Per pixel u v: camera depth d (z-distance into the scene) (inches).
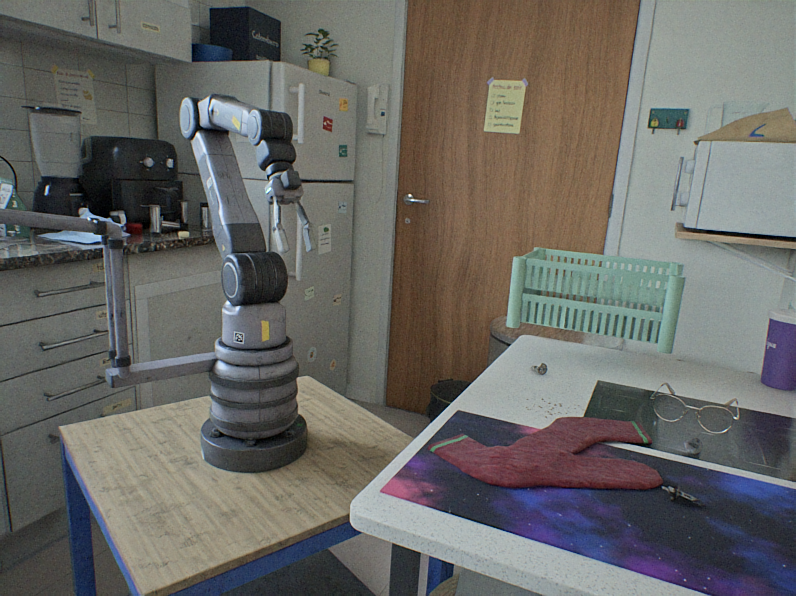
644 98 83.05
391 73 98.35
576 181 89.24
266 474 41.06
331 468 42.41
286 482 40.19
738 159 62.61
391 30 96.85
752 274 81.74
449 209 98.84
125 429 46.44
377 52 98.66
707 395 43.76
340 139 96.42
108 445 43.75
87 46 74.34
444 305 102.80
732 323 84.04
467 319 101.47
